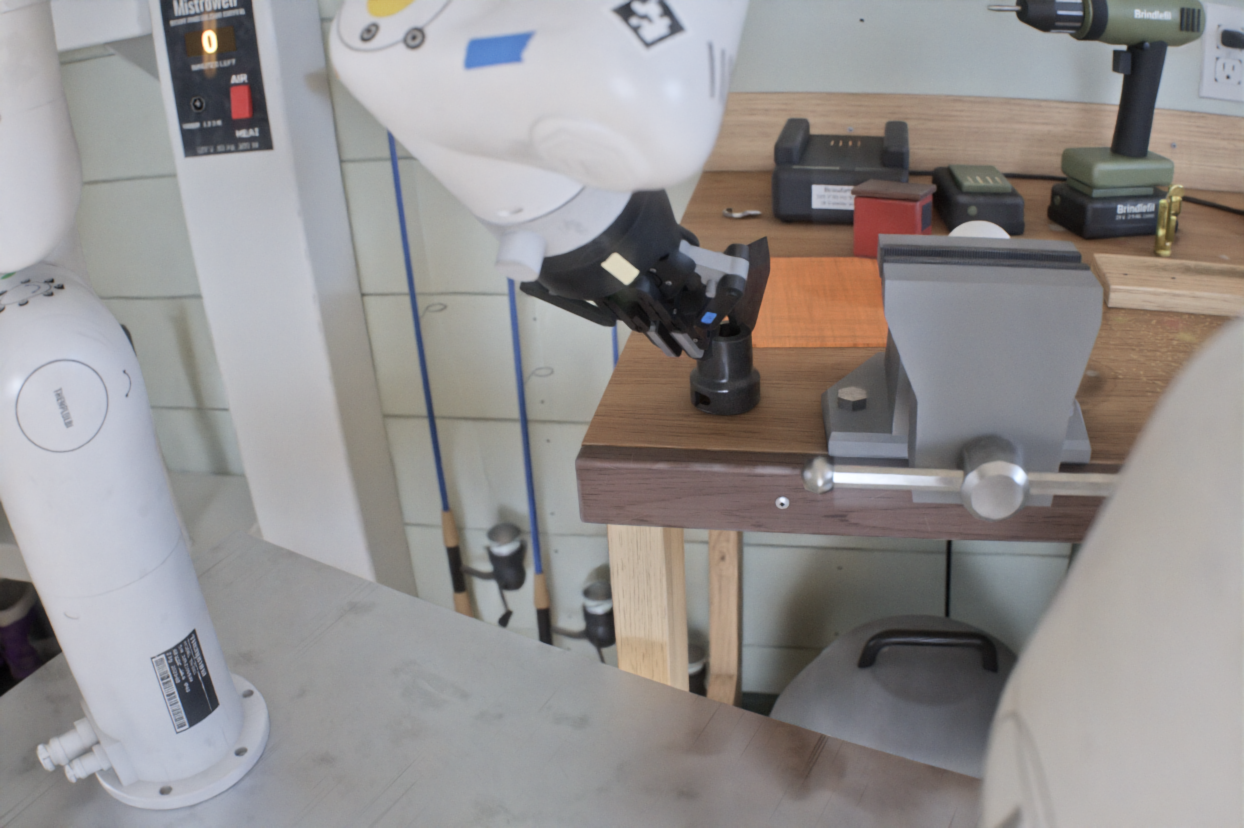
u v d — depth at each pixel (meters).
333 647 0.698
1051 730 0.192
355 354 1.325
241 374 1.282
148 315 1.429
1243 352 0.134
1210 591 0.133
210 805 0.564
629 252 0.449
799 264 0.846
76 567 0.493
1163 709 0.146
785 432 0.600
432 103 0.333
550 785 0.576
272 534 1.401
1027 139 1.062
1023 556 1.336
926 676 1.020
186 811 0.559
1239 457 0.128
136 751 0.556
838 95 1.086
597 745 0.603
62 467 0.465
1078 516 0.541
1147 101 0.847
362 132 1.235
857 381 0.618
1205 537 0.135
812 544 1.391
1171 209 0.811
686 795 0.562
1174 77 1.009
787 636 1.473
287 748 0.609
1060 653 0.192
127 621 0.518
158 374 1.476
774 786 0.563
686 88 0.295
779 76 1.109
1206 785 0.134
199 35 1.073
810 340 0.707
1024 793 0.204
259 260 1.198
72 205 0.452
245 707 0.630
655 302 0.509
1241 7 0.950
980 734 0.963
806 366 0.678
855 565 1.393
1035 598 1.363
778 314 0.752
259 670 0.678
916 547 1.361
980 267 0.468
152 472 0.519
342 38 0.341
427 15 0.325
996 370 0.449
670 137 0.299
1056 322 0.446
